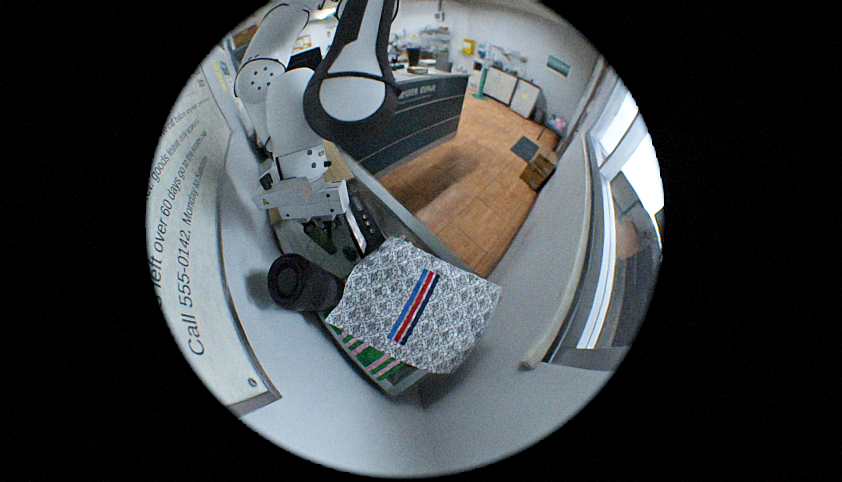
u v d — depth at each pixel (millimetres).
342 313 277
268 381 73
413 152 1656
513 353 256
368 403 170
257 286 195
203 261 94
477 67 2720
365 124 141
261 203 172
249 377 58
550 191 1057
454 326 283
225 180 235
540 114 2415
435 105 1325
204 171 145
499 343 341
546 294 332
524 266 640
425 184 1576
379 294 315
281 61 147
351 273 319
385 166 1523
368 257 318
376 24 89
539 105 2435
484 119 2351
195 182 114
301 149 192
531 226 997
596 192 366
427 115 1369
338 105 118
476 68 2761
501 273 880
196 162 119
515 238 1215
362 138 162
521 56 1779
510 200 1514
